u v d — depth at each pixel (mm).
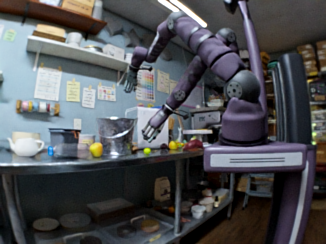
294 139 474
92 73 1563
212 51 484
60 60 1332
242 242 1271
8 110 1013
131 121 965
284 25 1672
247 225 1577
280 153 401
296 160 379
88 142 1254
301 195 429
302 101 464
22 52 1077
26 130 1118
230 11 710
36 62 1131
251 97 437
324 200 1635
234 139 473
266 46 2299
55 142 818
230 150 461
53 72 1289
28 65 1125
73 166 616
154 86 2142
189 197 1922
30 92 1148
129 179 1805
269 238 556
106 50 1512
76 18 1251
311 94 1708
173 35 672
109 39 1699
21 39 1056
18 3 857
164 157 976
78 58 1404
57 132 812
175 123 2388
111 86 1712
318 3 1085
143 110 1382
